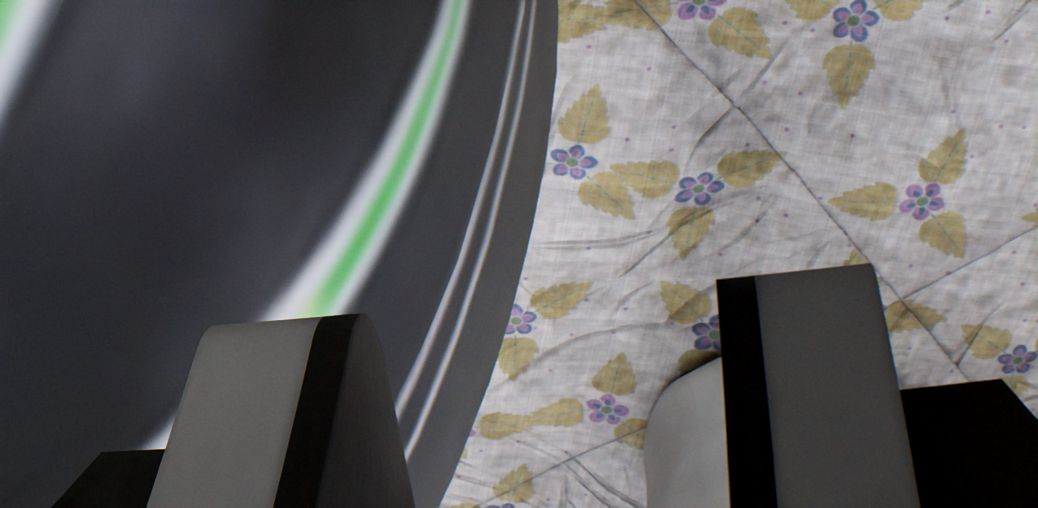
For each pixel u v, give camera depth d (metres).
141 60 0.112
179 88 0.114
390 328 0.135
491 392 0.415
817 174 0.346
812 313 0.061
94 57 0.110
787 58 0.329
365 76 0.126
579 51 0.340
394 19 0.128
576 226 0.372
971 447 0.057
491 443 0.429
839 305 0.061
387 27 0.128
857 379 0.057
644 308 0.387
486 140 0.144
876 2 0.316
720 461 0.365
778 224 0.359
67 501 0.072
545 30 0.161
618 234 0.371
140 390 0.117
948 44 0.315
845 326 0.060
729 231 0.366
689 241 0.371
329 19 0.123
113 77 0.111
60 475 0.115
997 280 0.353
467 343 0.151
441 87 0.135
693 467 0.372
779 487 0.054
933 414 0.059
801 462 0.055
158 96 0.113
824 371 0.058
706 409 0.378
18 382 0.111
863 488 0.053
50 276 0.111
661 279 0.379
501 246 0.154
